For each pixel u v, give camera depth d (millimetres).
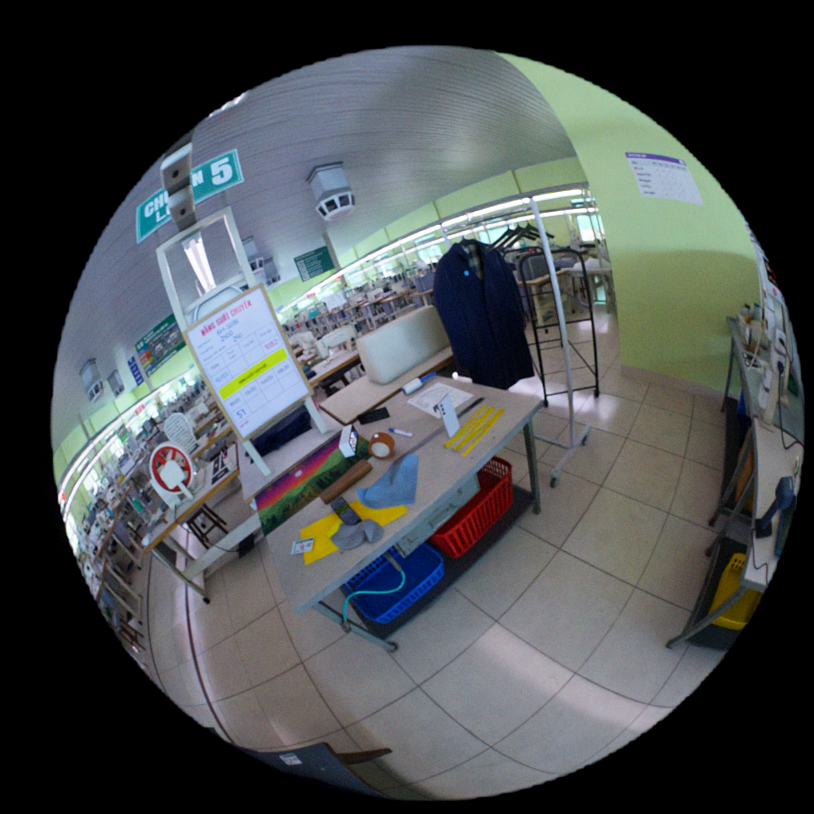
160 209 518
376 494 977
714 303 1129
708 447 1257
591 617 916
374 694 877
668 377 1864
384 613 1036
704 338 1371
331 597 1450
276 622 1328
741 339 802
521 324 1741
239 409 1173
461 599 1256
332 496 1031
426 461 1060
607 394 2167
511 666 869
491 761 429
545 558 1285
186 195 424
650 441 1577
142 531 2839
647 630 704
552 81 572
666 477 1302
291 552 859
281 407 1312
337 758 316
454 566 1275
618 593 944
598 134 909
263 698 808
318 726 685
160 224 570
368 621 1123
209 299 988
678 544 948
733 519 606
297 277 23937
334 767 263
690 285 1251
